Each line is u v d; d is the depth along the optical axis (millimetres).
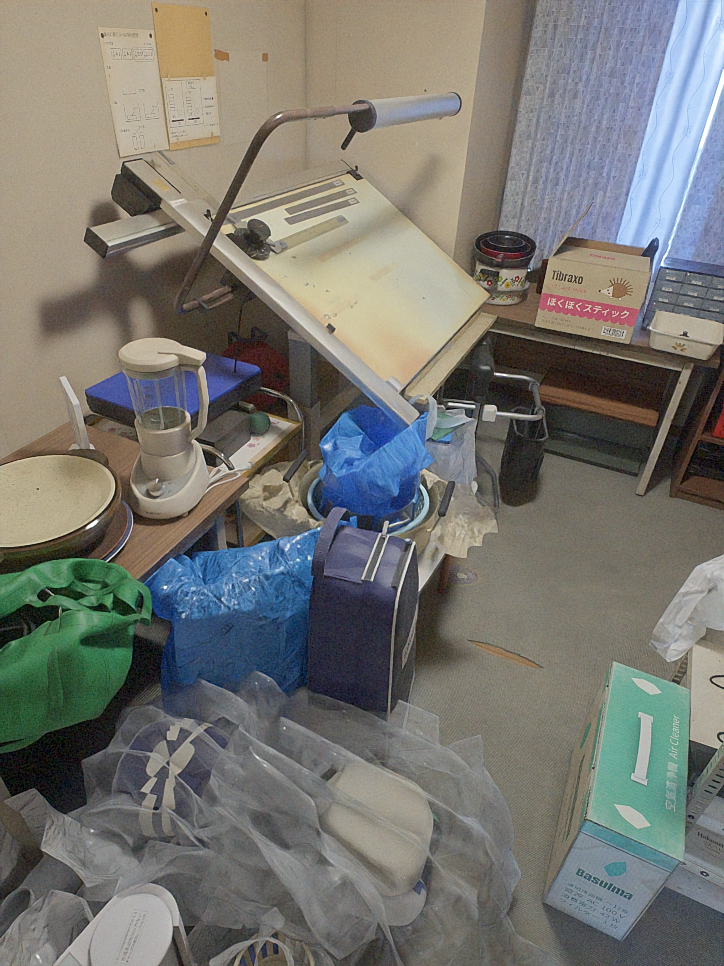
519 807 1690
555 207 2979
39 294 1697
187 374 1909
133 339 2068
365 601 1278
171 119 1940
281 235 2005
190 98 1988
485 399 3547
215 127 2129
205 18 1954
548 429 3378
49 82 1552
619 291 2447
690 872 1501
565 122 2741
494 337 3315
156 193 1665
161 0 1787
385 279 2216
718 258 2786
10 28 1431
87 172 1725
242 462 1813
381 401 1702
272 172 2510
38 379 1772
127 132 1807
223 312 2477
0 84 1446
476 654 2107
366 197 2513
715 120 2536
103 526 1317
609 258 2480
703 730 1500
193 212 1702
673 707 1492
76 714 1091
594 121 2732
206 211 1809
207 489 1590
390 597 1267
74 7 1556
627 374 3132
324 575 1293
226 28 2052
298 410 1982
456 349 2308
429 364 2117
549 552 2553
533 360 3303
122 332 2014
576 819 1360
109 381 1853
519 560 2504
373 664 1347
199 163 2116
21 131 1523
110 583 1279
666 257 2732
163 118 1915
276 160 2511
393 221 2524
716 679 1626
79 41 1594
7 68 1450
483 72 2331
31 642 1038
